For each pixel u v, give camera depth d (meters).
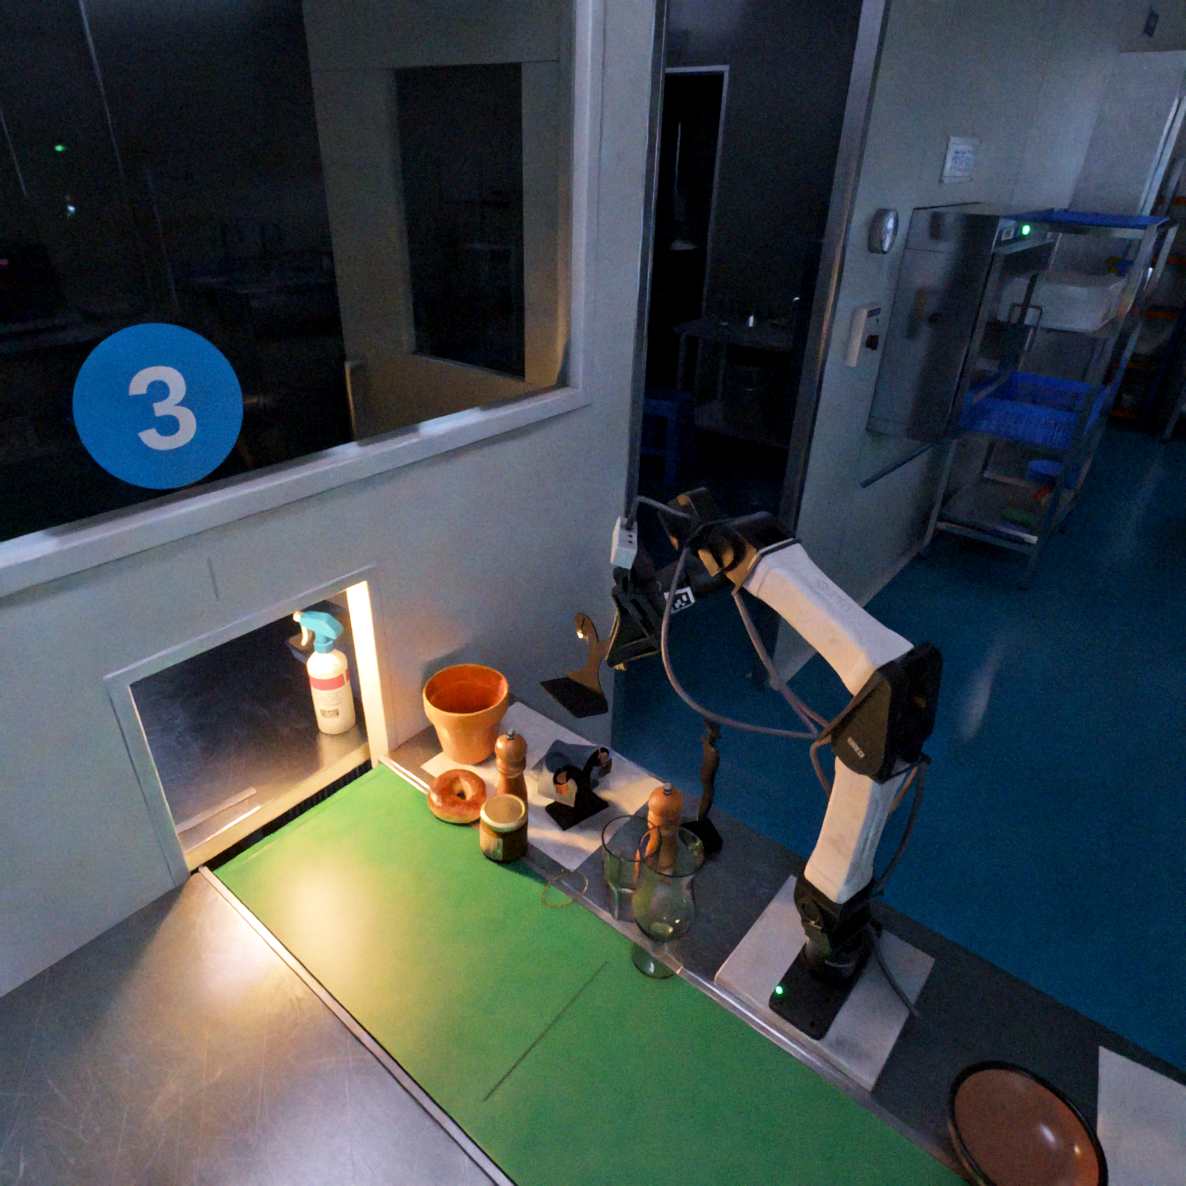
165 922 1.040
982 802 2.345
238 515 0.970
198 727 1.414
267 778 1.306
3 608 0.806
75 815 0.942
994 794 2.376
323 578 1.112
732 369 4.808
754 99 4.592
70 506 4.014
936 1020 0.951
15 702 0.846
